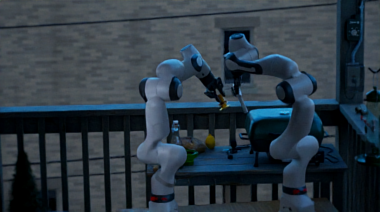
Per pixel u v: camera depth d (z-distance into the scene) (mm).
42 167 6299
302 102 5256
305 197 5436
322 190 6276
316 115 5852
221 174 5763
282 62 5309
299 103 5259
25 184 6010
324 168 5777
